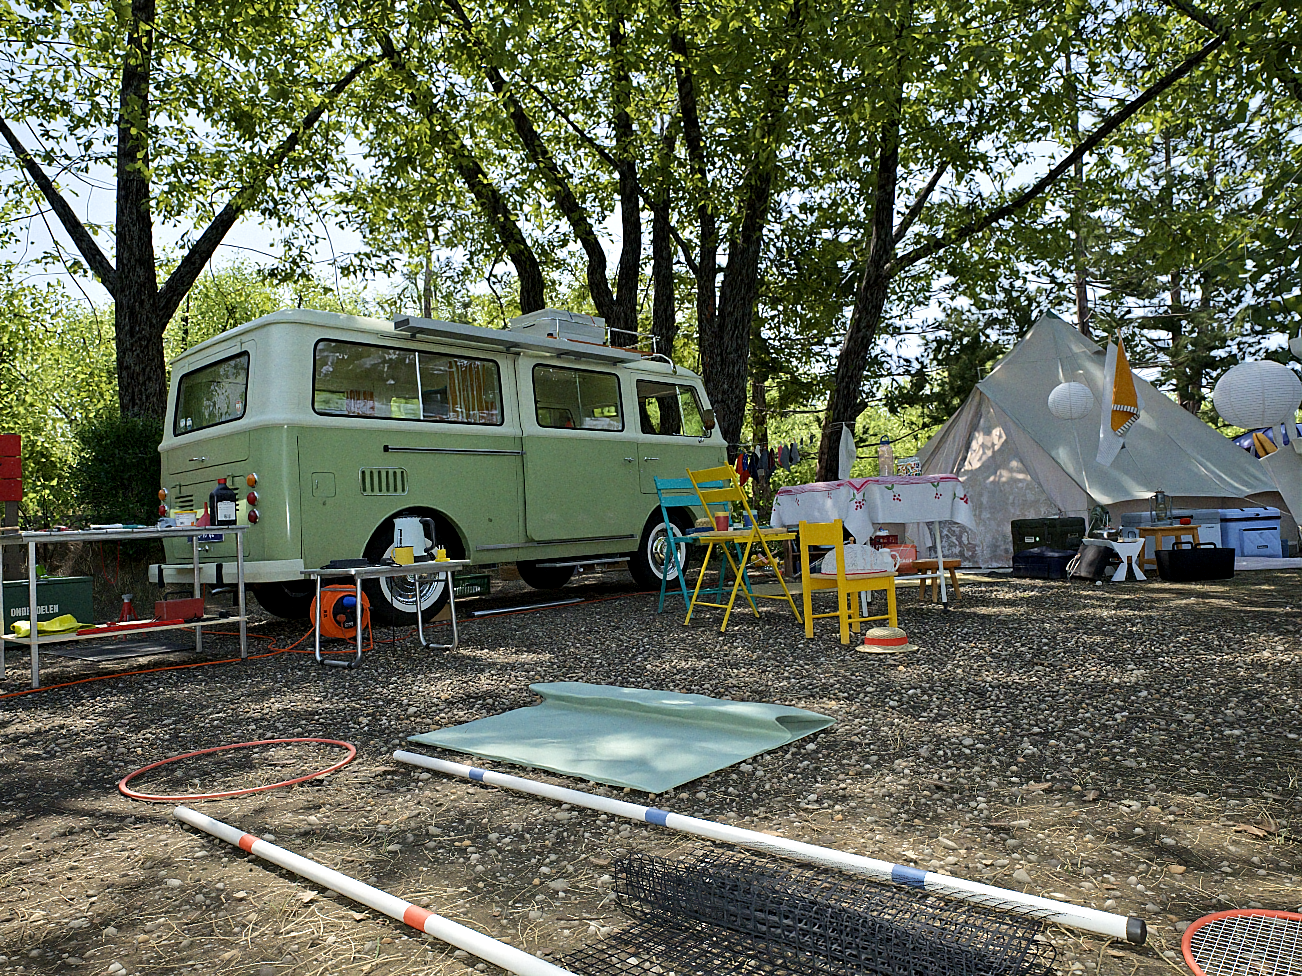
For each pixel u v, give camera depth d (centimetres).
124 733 267.4
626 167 1215.4
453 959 114.8
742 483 1213.5
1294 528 761.6
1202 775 173.5
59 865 157.7
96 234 1137.1
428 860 150.5
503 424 601.8
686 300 1401.3
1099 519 683.1
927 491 444.0
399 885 140.0
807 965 99.6
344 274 1128.2
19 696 353.2
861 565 377.6
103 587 784.1
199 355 558.2
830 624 443.6
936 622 429.1
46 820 184.2
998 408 767.4
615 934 117.0
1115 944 109.5
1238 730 201.1
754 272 1227.2
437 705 289.0
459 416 588.3
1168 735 203.6
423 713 277.5
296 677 364.8
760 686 291.3
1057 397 637.6
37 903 140.4
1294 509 512.0
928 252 1138.7
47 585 544.5
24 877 150.8
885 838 149.4
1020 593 544.5
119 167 1012.3
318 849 158.8
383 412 717.1
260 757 230.3
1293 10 498.8
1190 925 109.4
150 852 161.7
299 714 286.7
